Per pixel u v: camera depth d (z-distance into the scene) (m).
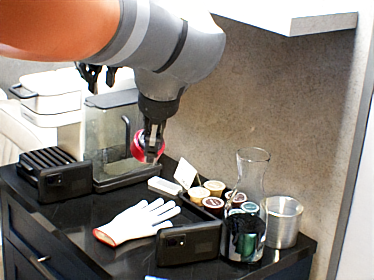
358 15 1.208
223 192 1.566
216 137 1.611
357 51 1.228
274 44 1.395
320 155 1.359
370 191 1.274
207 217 1.449
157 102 1.096
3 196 1.615
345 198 1.324
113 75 1.363
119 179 1.548
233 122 1.551
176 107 1.129
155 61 0.892
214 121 1.605
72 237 1.341
